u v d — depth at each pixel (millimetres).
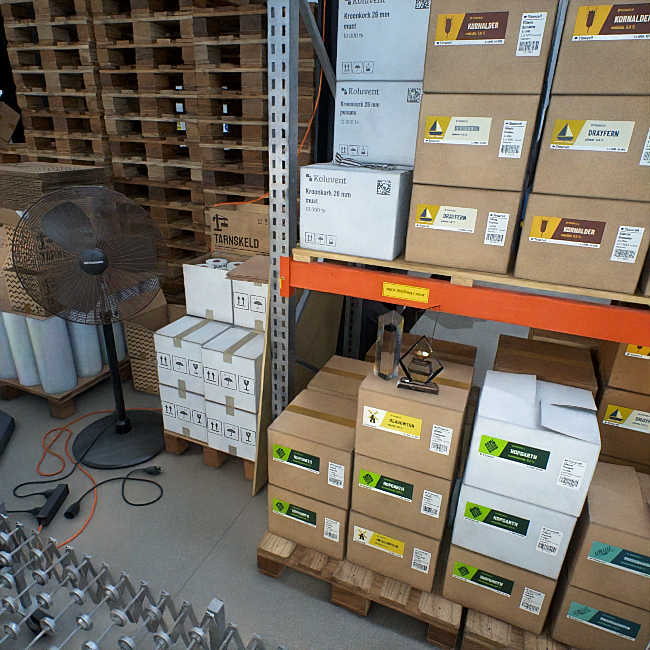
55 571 1418
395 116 1772
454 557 1626
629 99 1227
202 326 2450
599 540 1393
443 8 1329
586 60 1231
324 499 1770
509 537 1516
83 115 3386
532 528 1470
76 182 3026
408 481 1595
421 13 1624
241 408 2268
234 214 2565
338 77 1804
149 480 2417
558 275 1439
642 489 1519
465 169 1454
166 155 3333
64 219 2093
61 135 3524
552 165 1347
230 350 2207
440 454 1505
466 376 1625
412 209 1561
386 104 1770
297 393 2533
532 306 1480
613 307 1408
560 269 1431
